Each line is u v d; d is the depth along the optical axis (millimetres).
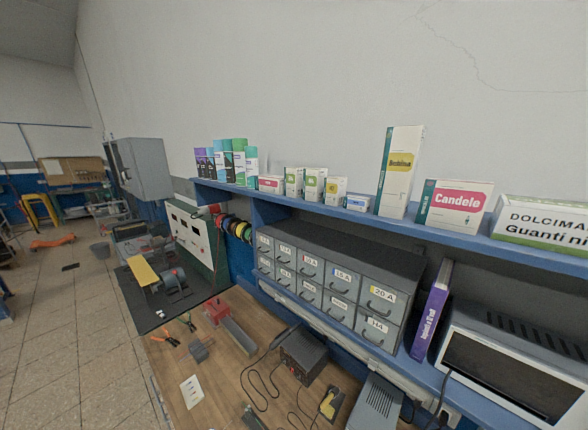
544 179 423
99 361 1883
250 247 1354
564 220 283
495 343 395
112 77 2701
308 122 783
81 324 2285
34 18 3272
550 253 293
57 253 3868
